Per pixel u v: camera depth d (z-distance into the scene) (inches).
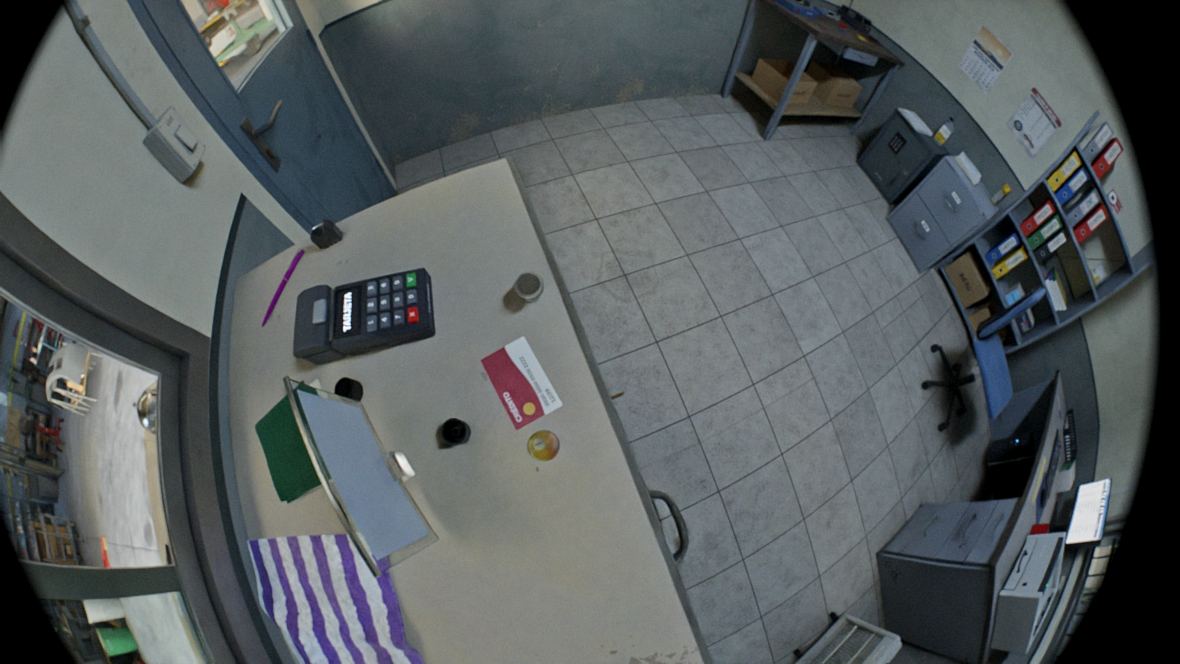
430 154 71.36
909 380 48.67
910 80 46.66
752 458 46.26
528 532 11.57
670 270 58.34
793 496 43.35
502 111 69.01
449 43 48.94
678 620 9.89
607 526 11.60
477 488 12.21
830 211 64.35
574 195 64.84
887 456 43.66
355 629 9.00
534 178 66.84
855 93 63.82
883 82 55.08
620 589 10.60
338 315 13.16
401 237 16.59
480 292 15.26
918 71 42.14
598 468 12.45
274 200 22.38
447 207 17.19
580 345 14.26
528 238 16.26
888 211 65.70
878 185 67.61
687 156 69.28
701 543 41.94
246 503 11.25
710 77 73.94
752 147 71.47
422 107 60.00
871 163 66.91
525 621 10.12
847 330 53.38
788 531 41.23
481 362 14.04
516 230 16.46
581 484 12.24
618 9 51.34
